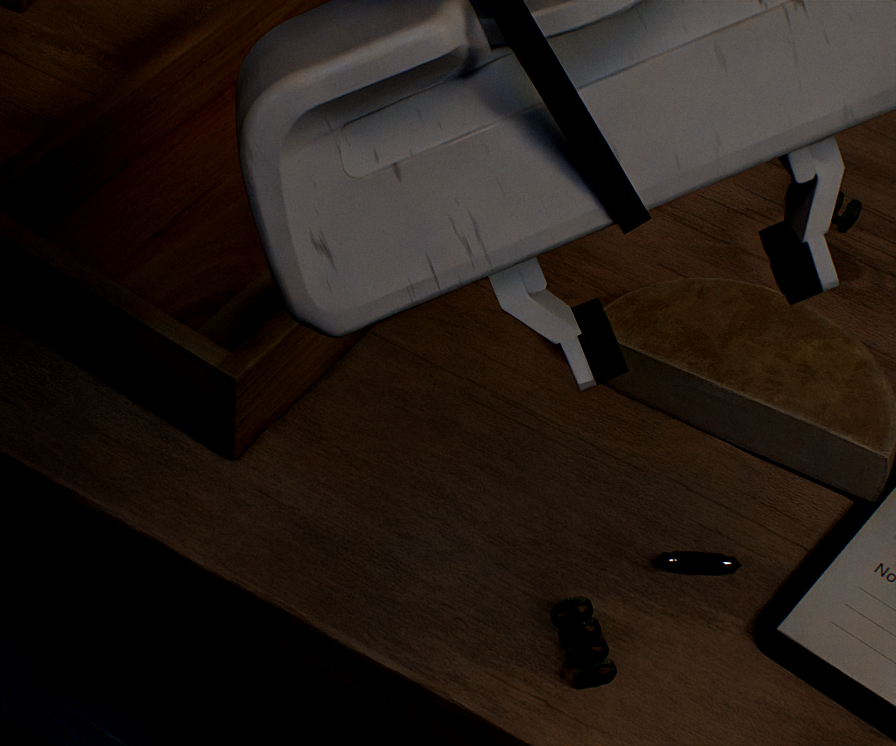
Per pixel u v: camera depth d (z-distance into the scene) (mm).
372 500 817
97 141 886
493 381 865
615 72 516
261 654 877
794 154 537
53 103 959
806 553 817
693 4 512
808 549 819
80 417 832
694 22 514
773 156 530
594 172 520
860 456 818
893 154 986
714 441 853
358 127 516
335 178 518
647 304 865
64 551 911
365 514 812
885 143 991
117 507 803
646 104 519
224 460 824
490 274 536
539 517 818
